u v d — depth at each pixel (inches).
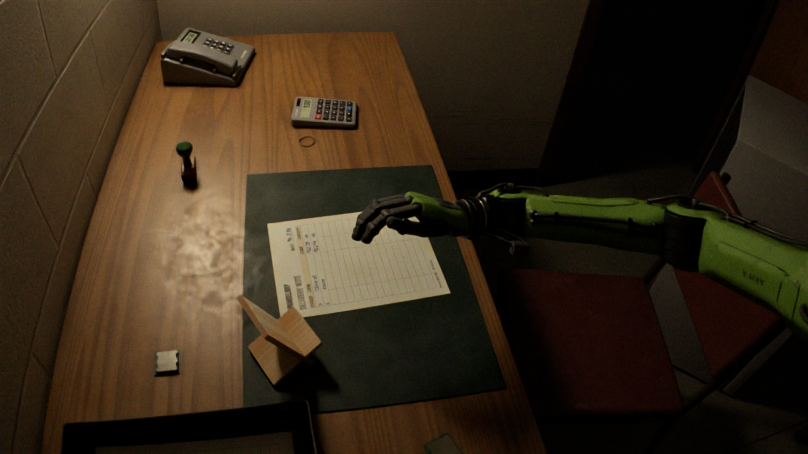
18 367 23.43
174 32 59.51
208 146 43.30
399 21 65.42
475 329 33.38
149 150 42.18
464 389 30.30
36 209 27.56
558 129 82.94
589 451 58.35
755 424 61.93
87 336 29.30
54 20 29.22
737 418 62.52
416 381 30.34
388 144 45.98
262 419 26.94
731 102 89.01
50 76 29.35
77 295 31.24
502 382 30.87
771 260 21.95
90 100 36.92
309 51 56.55
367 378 30.11
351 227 38.39
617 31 147.98
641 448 58.97
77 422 23.37
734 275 23.95
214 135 44.43
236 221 37.65
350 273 35.41
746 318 35.94
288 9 61.13
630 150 103.23
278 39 58.02
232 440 26.12
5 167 23.74
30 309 25.81
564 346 46.01
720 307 39.08
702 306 41.29
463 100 76.14
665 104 119.53
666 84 127.42
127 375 28.02
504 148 84.21
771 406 64.03
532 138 83.86
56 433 24.58
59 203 31.05
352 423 28.12
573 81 76.79
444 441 27.73
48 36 28.54
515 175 88.60
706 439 60.17
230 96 48.91
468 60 71.53
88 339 29.17
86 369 27.75
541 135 83.78
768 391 65.79
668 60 138.77
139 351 29.25
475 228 31.51
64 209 31.84
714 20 174.06
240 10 59.75
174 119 45.55
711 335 39.44
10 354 22.77
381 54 57.56
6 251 23.56
